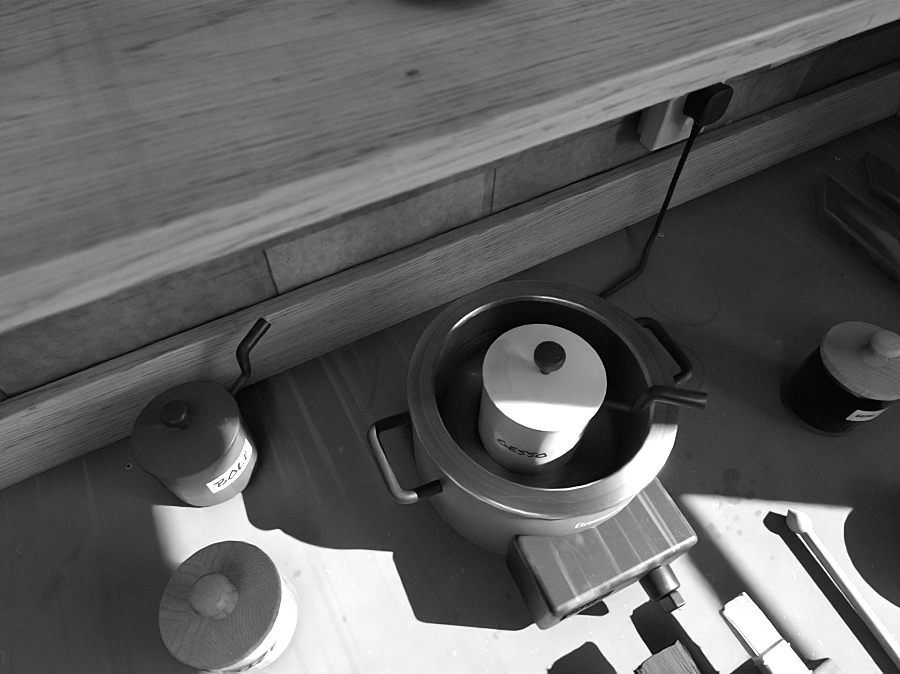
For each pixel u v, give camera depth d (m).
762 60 0.267
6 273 0.167
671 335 0.611
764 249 0.685
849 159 0.784
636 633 0.447
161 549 0.479
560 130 0.235
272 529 0.489
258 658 0.386
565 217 0.622
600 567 0.401
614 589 0.412
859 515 0.503
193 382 0.482
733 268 0.667
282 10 0.257
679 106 0.552
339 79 0.227
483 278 0.631
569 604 0.388
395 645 0.440
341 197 0.204
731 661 0.437
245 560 0.393
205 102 0.217
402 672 0.430
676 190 0.696
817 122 0.744
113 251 0.176
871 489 0.517
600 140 0.589
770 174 0.764
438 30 0.249
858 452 0.537
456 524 0.460
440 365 0.460
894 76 0.754
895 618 0.456
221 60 0.233
